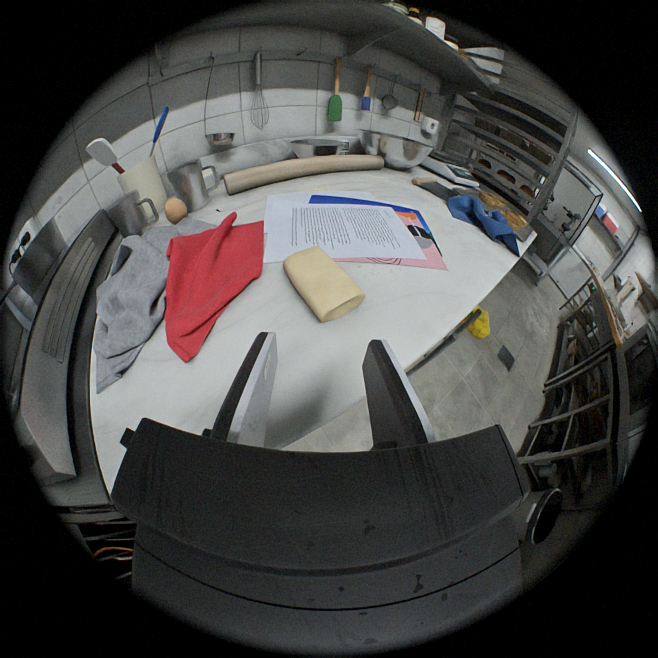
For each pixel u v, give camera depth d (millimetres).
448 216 332
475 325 1173
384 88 355
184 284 185
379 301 192
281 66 203
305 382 146
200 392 134
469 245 276
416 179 408
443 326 181
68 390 93
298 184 354
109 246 260
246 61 148
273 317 175
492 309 1410
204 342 157
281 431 126
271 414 132
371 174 432
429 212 326
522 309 1466
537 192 1319
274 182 363
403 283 208
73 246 123
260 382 65
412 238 254
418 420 51
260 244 228
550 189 435
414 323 180
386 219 277
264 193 326
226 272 200
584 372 565
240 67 160
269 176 331
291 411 134
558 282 1874
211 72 127
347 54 199
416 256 234
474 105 395
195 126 263
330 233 244
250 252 219
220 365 148
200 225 237
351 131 507
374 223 265
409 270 220
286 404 137
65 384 82
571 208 927
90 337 142
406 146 379
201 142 316
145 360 140
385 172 463
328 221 260
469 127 462
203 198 293
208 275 187
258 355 72
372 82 325
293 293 191
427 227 282
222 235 216
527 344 1236
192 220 250
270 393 83
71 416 78
